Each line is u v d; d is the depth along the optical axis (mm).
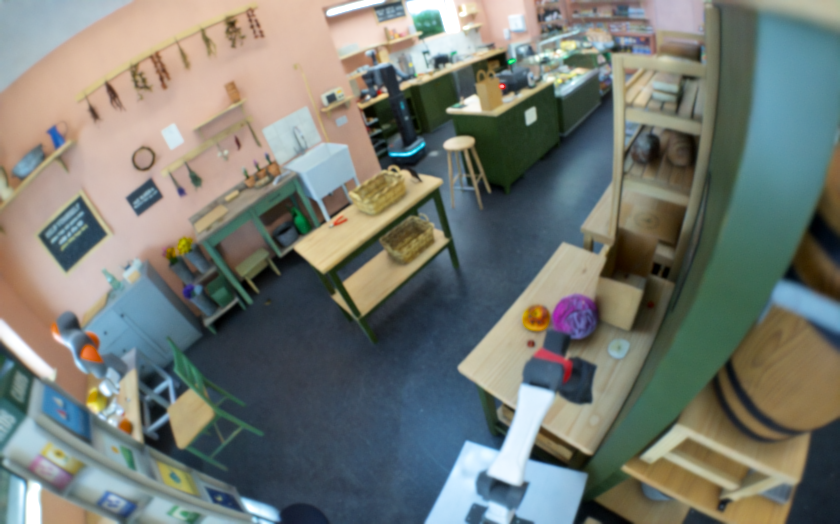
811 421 181
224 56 2502
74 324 1323
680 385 334
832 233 156
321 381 2118
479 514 728
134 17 1744
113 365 1700
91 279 2185
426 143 4928
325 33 3092
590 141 3676
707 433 369
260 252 3189
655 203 1315
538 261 2431
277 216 3491
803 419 192
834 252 153
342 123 3648
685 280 494
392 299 2567
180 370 1393
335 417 1870
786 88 106
